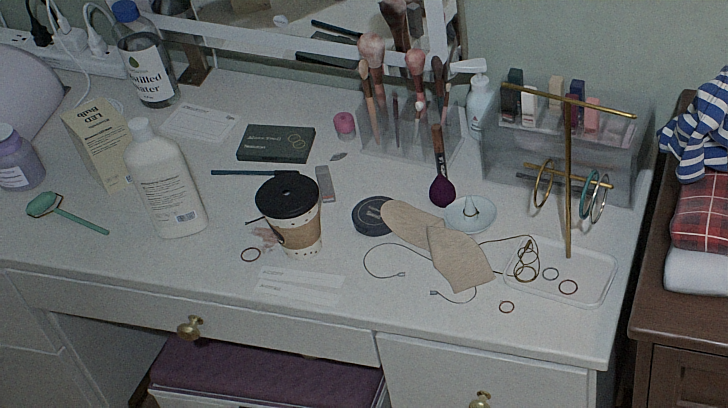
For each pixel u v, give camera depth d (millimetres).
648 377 1335
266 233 1481
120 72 1688
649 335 1238
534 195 1330
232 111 1659
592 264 1442
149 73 1604
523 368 1388
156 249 1457
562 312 1391
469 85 1674
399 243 1472
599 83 1614
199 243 1466
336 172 1569
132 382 1817
